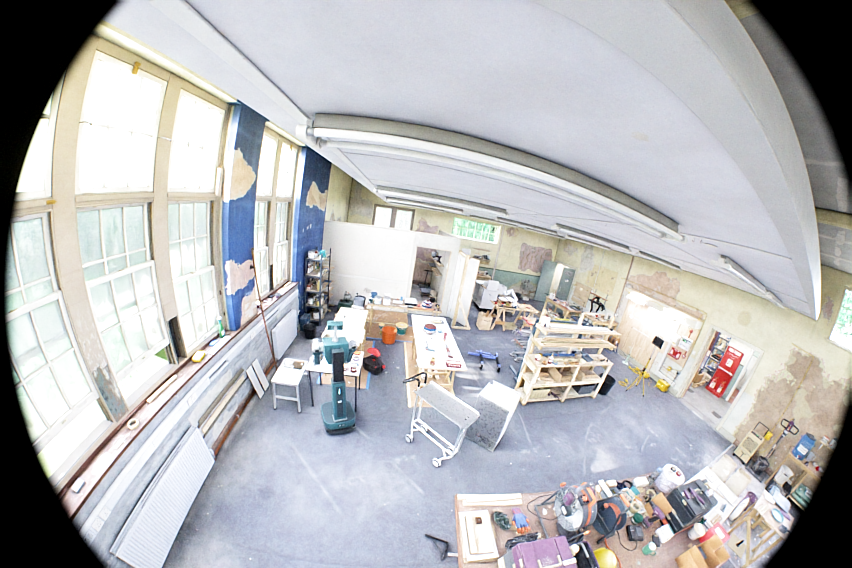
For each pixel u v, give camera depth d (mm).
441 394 2893
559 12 164
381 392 3970
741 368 4024
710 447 2778
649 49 159
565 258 10354
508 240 10532
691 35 104
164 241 1462
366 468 2545
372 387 4045
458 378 4739
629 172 623
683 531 997
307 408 3235
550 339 4133
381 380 4277
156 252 1384
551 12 176
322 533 1653
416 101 529
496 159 713
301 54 316
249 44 253
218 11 153
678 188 560
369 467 2568
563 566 819
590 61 241
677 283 5072
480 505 1520
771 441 1851
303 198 4494
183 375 1694
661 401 4404
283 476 2120
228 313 2585
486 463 2881
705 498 1003
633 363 6230
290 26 231
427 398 2783
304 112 627
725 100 154
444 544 1781
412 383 4360
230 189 2164
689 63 142
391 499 2213
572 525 1153
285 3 178
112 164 770
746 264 1041
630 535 1108
